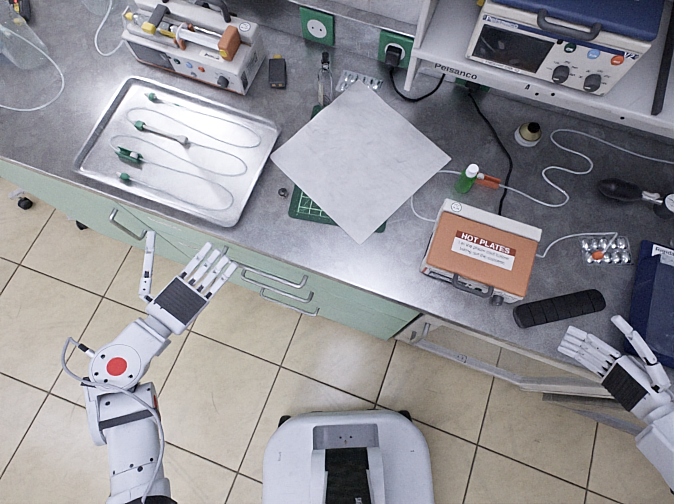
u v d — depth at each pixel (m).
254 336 1.705
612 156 0.931
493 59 0.624
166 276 1.784
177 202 0.902
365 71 1.006
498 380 1.647
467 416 1.608
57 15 1.062
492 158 0.932
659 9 0.525
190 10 0.937
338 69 1.008
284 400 1.630
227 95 0.988
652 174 0.917
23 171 1.031
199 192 0.909
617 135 0.947
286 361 1.674
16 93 0.992
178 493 1.537
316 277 0.936
